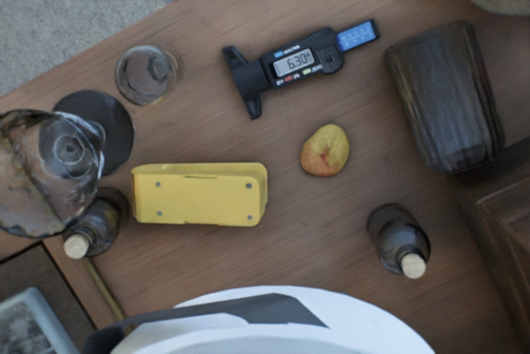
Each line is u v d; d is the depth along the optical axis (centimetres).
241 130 55.8
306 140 55.9
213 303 11.4
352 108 55.3
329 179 56.6
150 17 53.9
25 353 57.5
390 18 53.6
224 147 56.1
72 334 60.0
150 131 55.9
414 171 56.4
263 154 56.2
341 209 57.2
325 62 53.0
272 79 53.3
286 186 56.8
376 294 58.9
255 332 9.1
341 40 53.4
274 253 58.1
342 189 56.8
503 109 55.1
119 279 58.9
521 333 56.1
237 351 8.6
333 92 55.0
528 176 47.9
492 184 49.7
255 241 57.9
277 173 56.6
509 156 53.3
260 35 54.0
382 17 53.6
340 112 55.3
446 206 57.0
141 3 127.5
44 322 57.2
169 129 55.9
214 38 54.2
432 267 58.2
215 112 55.5
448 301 58.9
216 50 54.4
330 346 8.8
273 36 54.1
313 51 52.8
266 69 53.1
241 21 53.8
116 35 54.2
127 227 57.8
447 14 53.5
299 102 55.2
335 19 53.7
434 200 56.9
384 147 55.9
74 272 58.7
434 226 57.4
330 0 53.4
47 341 57.2
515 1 44.4
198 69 54.7
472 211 51.1
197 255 58.3
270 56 52.9
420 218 57.3
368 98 55.1
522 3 44.0
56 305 59.4
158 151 56.3
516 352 59.9
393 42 54.0
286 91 55.0
